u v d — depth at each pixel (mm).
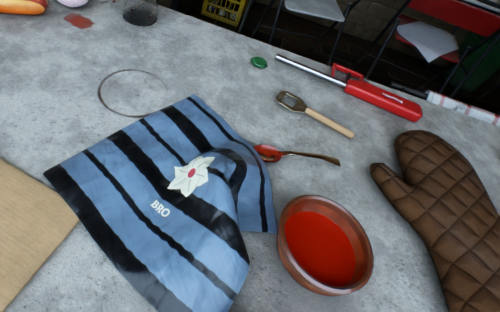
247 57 649
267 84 601
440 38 2022
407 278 393
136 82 532
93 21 624
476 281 371
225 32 697
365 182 485
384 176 470
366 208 452
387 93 624
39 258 322
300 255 358
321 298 356
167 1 2553
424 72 2623
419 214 432
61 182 379
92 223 355
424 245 430
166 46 618
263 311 335
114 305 311
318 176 474
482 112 720
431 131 606
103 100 490
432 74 2627
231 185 409
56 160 405
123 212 373
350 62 2489
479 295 359
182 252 337
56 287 312
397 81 2440
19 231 335
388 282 385
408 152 511
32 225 342
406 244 426
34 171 388
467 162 518
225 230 343
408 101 620
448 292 373
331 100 608
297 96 595
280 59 647
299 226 382
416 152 508
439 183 465
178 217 371
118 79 528
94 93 496
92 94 493
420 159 498
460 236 409
